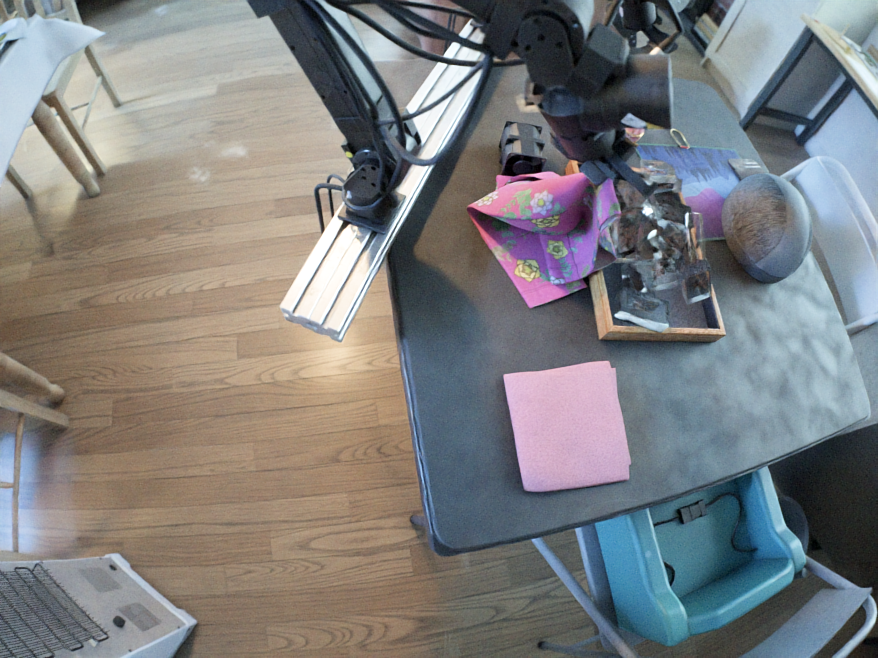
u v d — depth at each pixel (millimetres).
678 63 2135
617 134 399
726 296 644
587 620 1073
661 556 608
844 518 943
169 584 1024
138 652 693
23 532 1007
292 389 1264
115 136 1595
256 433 1207
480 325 588
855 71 1077
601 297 587
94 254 1377
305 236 1457
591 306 612
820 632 434
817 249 1690
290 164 1572
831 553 1044
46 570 695
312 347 1315
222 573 1055
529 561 1131
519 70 808
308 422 1232
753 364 601
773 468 1132
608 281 625
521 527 495
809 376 603
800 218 573
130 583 940
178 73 1764
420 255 620
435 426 534
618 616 675
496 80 787
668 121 295
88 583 786
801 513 957
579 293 619
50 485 1077
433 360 565
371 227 577
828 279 1627
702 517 691
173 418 1199
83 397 1190
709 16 2179
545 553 870
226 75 1763
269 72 1779
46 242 1382
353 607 1055
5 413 1135
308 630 1021
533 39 276
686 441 548
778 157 1919
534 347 582
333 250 568
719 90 2087
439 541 488
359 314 1366
